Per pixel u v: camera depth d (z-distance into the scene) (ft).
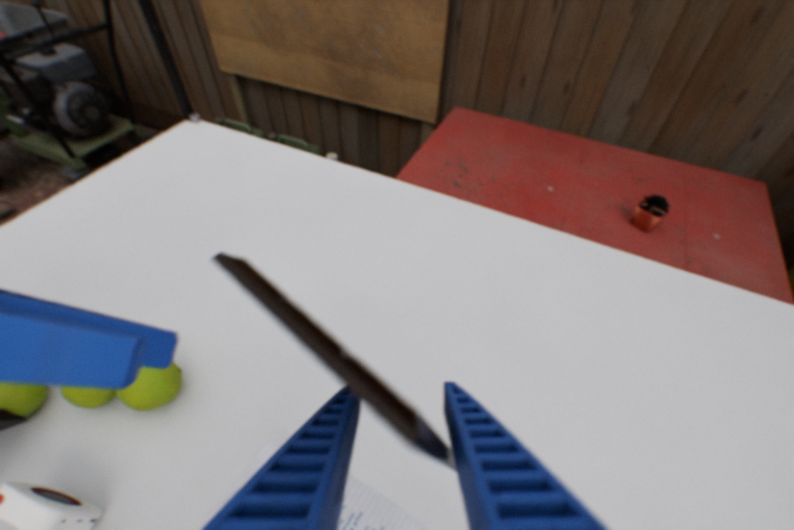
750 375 1.816
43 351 0.345
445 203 2.593
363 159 6.218
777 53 3.340
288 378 1.759
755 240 3.269
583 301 2.083
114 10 6.359
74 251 2.238
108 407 1.650
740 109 3.716
